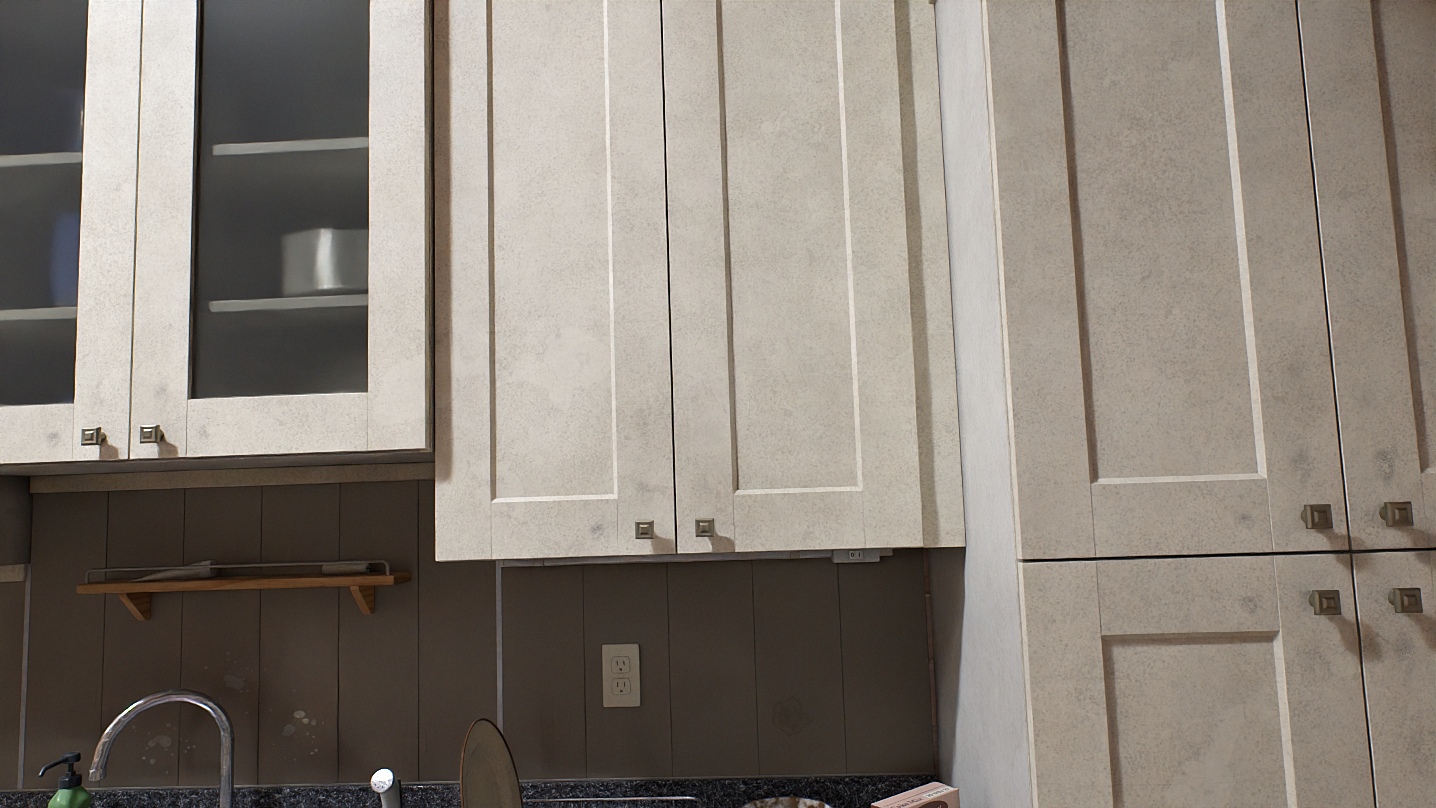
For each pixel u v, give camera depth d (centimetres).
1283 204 109.8
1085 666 105.9
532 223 142.9
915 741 164.9
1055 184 111.4
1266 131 110.8
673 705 167.6
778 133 142.3
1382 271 108.5
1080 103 112.9
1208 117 112.0
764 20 144.2
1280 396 107.7
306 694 171.0
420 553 172.5
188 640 173.1
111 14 145.7
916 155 141.9
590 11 145.7
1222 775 104.6
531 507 137.9
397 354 138.1
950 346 138.8
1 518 170.2
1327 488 106.4
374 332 138.6
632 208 141.6
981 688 129.6
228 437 138.2
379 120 141.8
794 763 165.5
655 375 138.9
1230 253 110.3
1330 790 103.3
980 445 124.8
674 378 138.7
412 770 168.8
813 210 140.9
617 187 142.0
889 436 136.3
